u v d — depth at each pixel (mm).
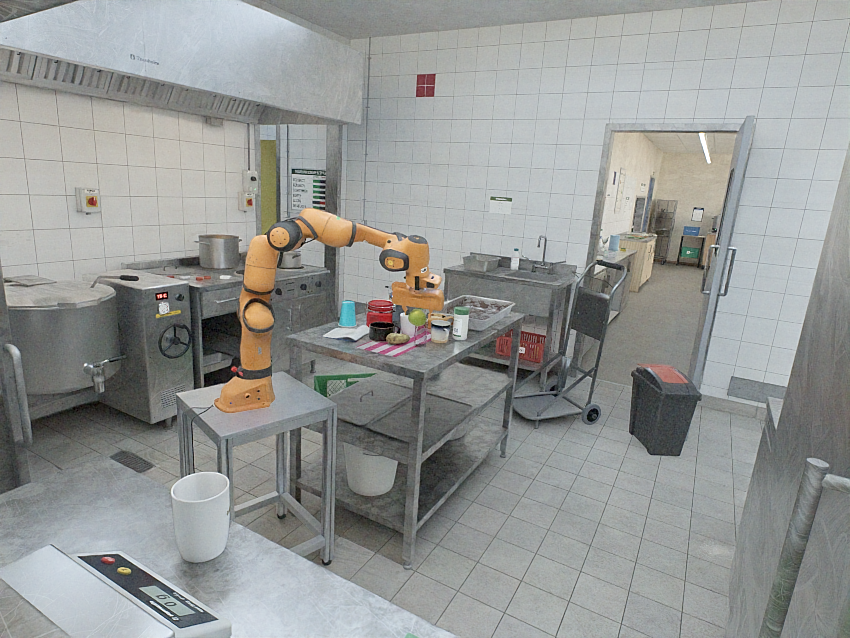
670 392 3173
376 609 848
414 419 2020
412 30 4697
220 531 927
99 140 3266
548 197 4455
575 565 2279
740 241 3823
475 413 2556
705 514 2715
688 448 3432
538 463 3118
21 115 2888
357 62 3614
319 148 5556
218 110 3848
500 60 4441
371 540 2354
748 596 1137
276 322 3749
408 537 2147
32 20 1953
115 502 1075
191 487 965
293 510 2335
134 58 2300
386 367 2025
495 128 4572
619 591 2144
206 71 2618
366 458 2271
